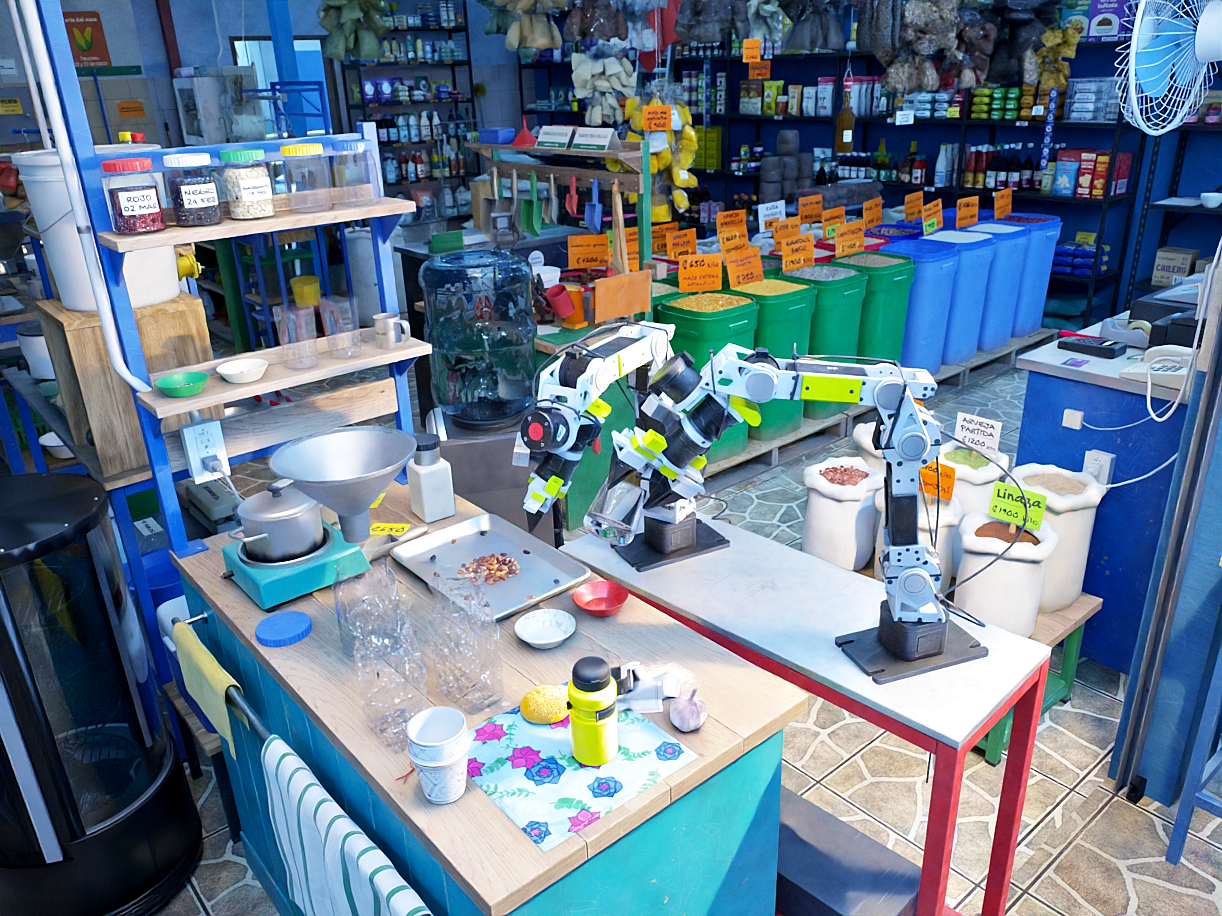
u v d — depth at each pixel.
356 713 1.434
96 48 7.408
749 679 1.478
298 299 5.759
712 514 3.915
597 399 1.527
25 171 2.114
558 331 3.678
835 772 2.489
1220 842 2.227
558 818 1.219
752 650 1.577
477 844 1.184
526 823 1.213
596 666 1.264
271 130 16.894
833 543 2.704
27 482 2.015
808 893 1.746
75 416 2.478
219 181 6.076
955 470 2.474
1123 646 2.808
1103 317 6.215
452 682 1.498
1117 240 6.015
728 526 1.954
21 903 1.983
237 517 3.319
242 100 6.056
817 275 4.371
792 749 2.577
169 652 2.328
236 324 6.353
